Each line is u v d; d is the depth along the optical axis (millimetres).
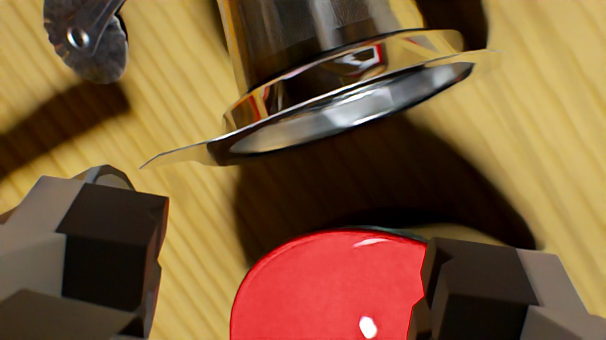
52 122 403
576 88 296
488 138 316
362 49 250
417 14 271
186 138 374
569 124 302
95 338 64
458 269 107
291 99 252
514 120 309
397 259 342
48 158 414
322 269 343
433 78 308
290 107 252
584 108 297
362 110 321
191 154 258
